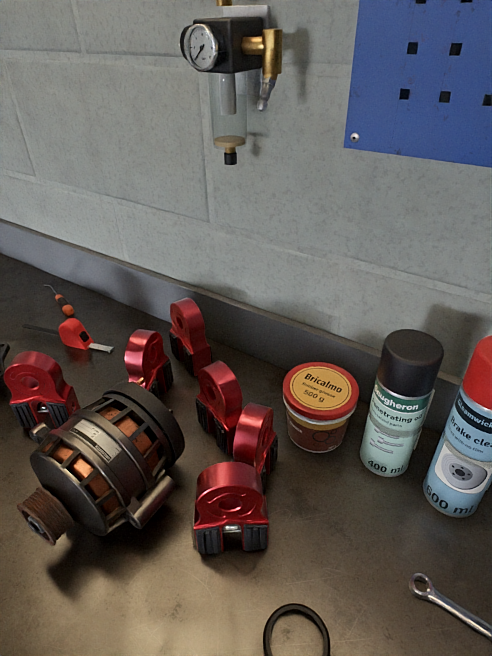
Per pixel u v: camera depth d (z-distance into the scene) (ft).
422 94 1.355
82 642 1.408
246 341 2.503
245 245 2.209
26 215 3.250
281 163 1.858
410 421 1.669
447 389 1.914
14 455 2.008
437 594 1.483
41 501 1.482
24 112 2.642
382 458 1.823
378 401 1.697
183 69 1.892
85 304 3.032
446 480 1.650
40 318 2.904
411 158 1.562
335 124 1.649
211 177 2.113
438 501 1.730
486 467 1.530
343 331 2.140
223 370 1.844
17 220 3.362
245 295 2.395
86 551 1.645
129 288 2.889
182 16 1.767
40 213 3.128
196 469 1.929
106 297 3.101
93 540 1.679
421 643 1.389
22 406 2.026
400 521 1.718
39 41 2.276
